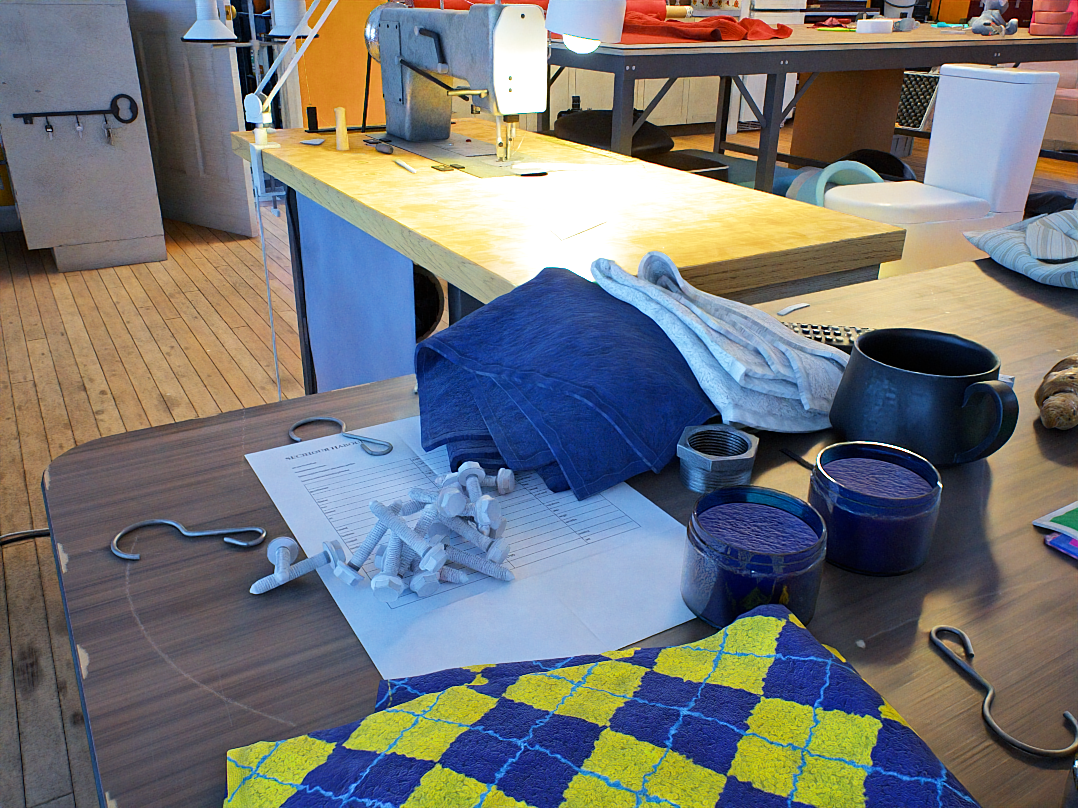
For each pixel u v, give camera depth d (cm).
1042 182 552.1
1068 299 97.9
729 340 65.8
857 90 507.2
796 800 32.6
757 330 70.3
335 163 153.3
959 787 32.5
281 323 303.4
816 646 39.5
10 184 400.6
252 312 313.1
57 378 258.6
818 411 67.0
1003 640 45.9
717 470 57.3
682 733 35.5
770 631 40.8
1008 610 48.2
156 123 413.6
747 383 62.8
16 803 124.8
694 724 35.9
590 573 50.5
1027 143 276.8
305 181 146.3
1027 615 47.8
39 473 208.4
